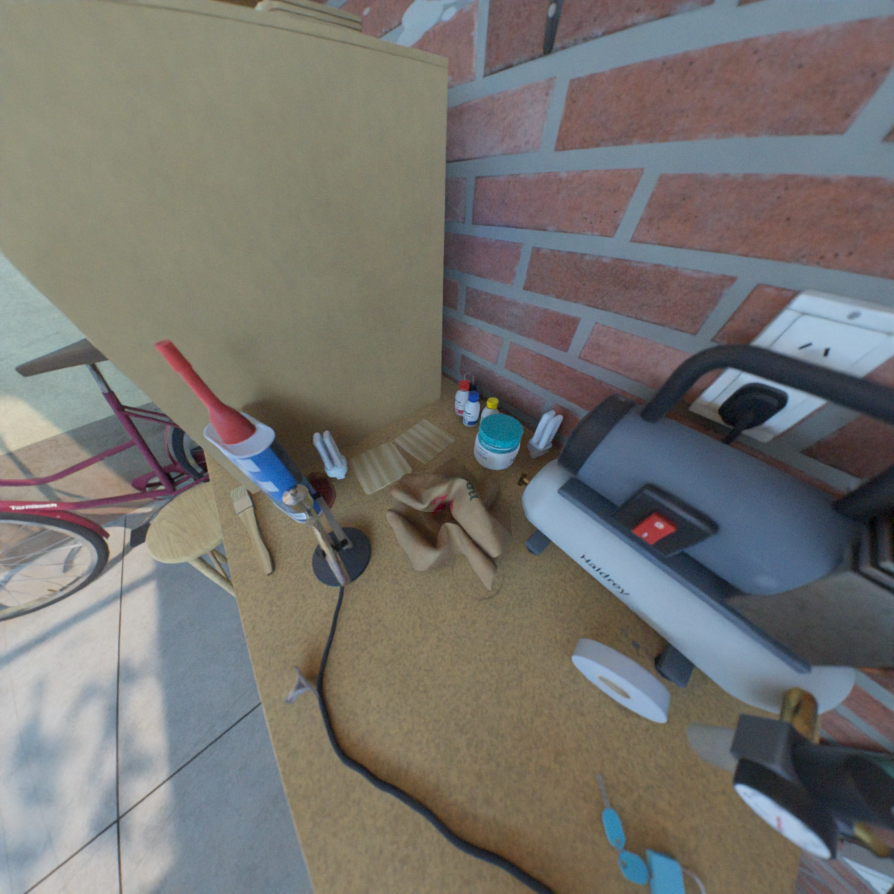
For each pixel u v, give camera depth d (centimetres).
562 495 26.6
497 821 19.5
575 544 27.5
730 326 23.9
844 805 11.8
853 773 11.8
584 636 28.0
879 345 16.8
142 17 13.8
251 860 61.7
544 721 23.4
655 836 18.7
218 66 16.8
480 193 36.3
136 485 102.2
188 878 59.2
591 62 22.2
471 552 30.1
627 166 24.1
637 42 19.7
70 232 17.0
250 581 32.1
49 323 81.4
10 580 108.7
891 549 11.4
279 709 24.0
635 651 26.9
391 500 40.4
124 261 19.5
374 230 29.9
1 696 81.6
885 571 11.5
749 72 16.7
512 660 26.6
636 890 17.0
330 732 22.6
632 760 21.5
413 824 19.4
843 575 12.9
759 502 15.4
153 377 24.9
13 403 85.7
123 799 67.7
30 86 12.9
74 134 14.9
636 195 24.6
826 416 22.0
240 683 86.6
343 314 33.6
